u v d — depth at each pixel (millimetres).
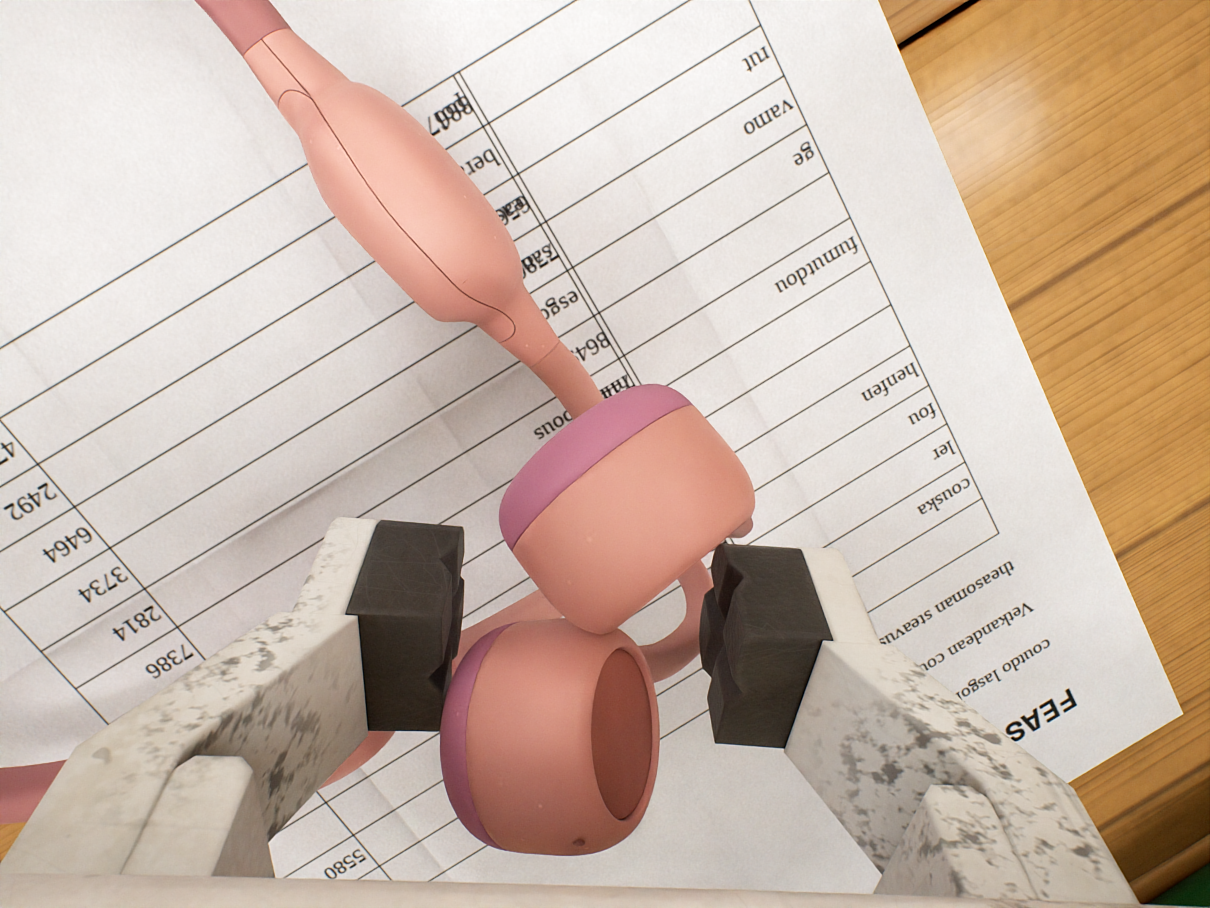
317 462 116
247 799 61
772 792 140
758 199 116
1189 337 132
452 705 80
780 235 118
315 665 74
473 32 106
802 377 123
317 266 110
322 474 116
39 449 110
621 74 110
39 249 105
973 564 135
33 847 55
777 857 143
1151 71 121
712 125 113
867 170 117
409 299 113
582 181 112
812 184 117
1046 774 69
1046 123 120
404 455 117
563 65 108
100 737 62
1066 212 124
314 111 82
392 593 81
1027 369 128
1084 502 135
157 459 113
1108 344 130
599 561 69
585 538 70
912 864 67
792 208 117
